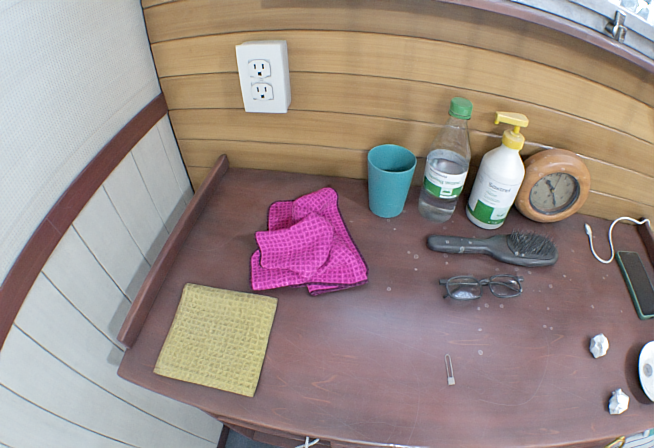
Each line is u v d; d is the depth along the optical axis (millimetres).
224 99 538
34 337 307
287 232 469
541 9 324
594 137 450
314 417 352
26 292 293
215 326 420
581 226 548
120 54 401
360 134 555
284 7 405
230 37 449
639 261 475
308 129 564
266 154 619
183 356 388
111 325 483
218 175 609
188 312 430
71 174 366
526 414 339
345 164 608
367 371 390
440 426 340
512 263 483
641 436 501
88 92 361
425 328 427
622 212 544
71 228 380
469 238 506
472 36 392
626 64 336
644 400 314
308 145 592
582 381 356
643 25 260
